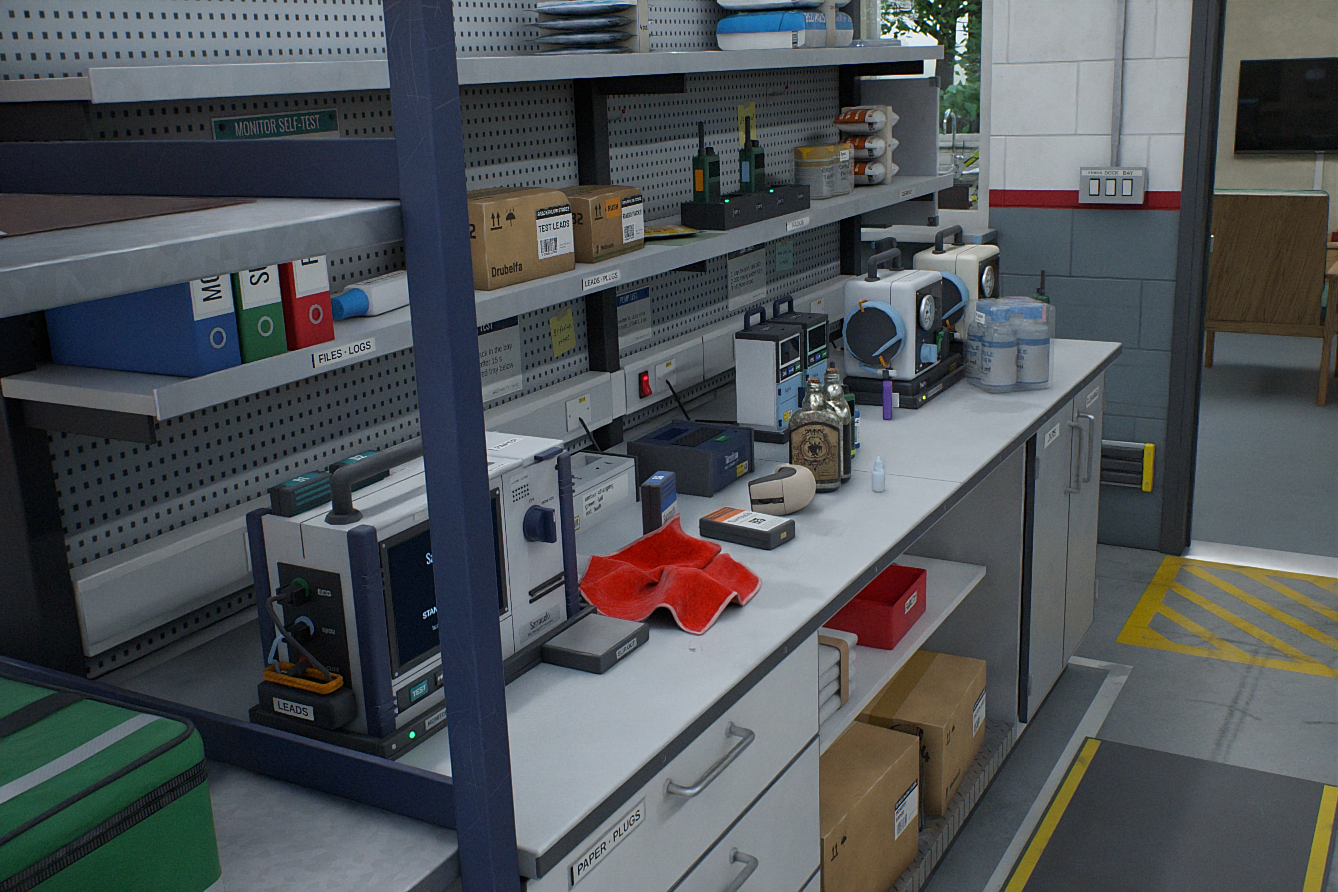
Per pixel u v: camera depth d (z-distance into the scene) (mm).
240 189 1231
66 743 1094
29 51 1583
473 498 1173
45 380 1522
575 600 1822
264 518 1515
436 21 1071
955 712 2776
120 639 1716
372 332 1699
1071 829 2960
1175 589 4248
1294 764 3198
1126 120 4283
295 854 1275
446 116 1093
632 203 2353
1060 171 4420
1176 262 4316
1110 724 3421
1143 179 4263
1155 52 4193
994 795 3116
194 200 1199
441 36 1078
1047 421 2885
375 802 1349
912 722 2730
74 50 1634
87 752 1078
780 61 2690
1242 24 7962
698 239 2499
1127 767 3204
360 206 1104
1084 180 4350
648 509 2004
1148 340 4418
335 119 2018
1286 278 6248
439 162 1091
